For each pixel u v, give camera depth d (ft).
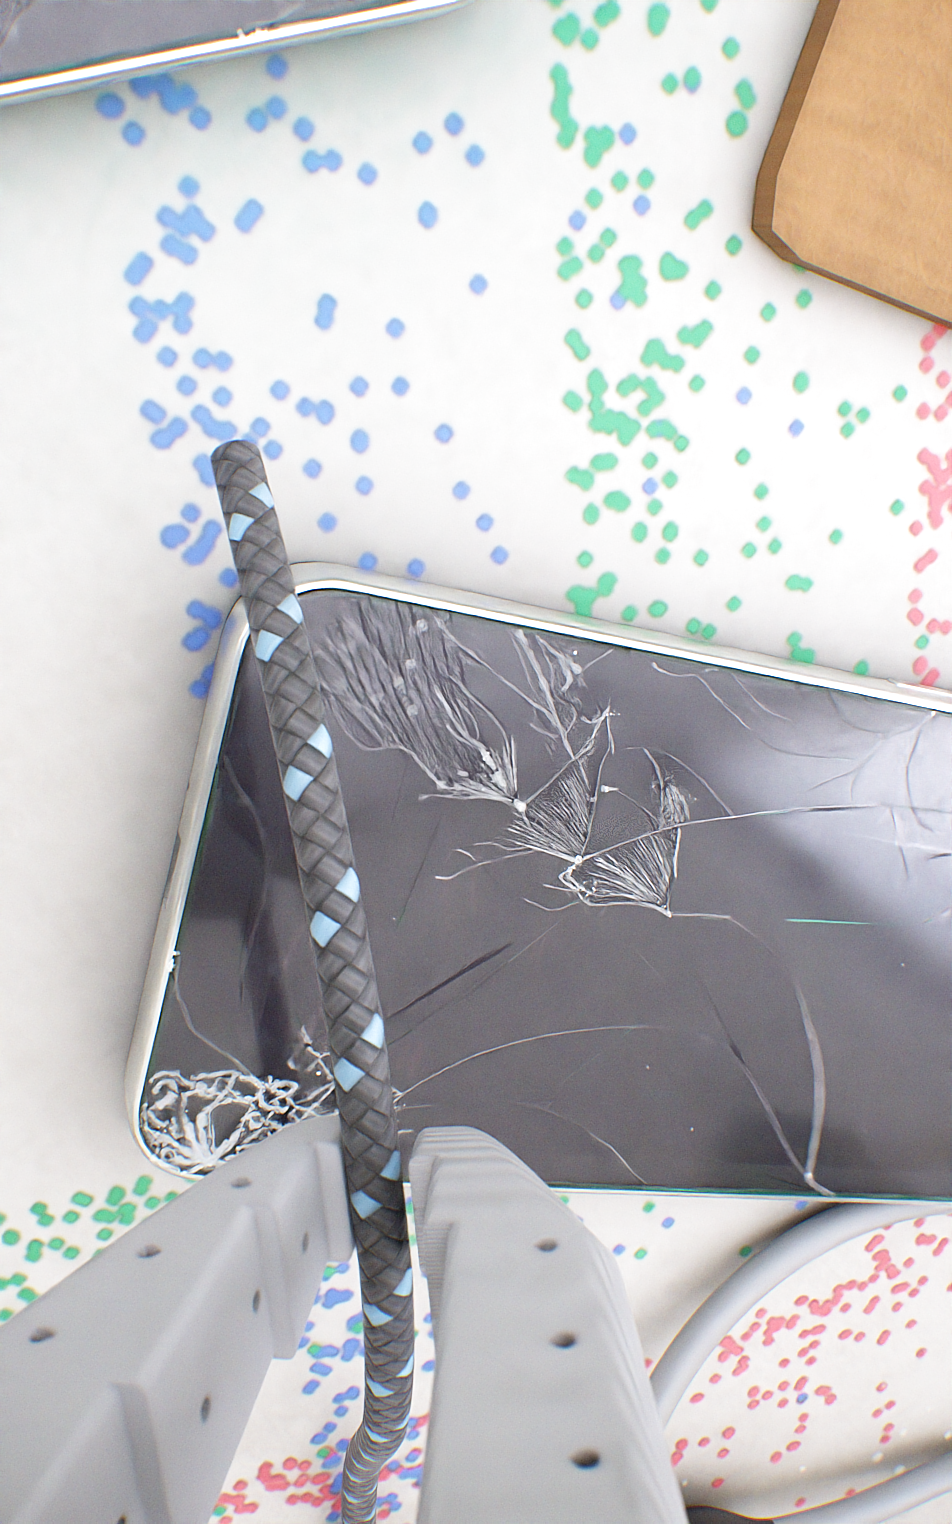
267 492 0.384
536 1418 0.256
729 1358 0.652
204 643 0.447
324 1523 0.611
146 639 0.441
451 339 0.436
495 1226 0.318
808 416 0.483
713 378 0.467
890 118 0.437
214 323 0.412
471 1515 0.234
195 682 0.451
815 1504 0.714
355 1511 0.562
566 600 0.481
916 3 0.426
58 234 0.391
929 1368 0.701
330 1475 0.601
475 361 0.440
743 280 0.458
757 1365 0.660
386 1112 0.357
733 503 0.487
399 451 0.444
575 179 0.429
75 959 0.475
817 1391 0.680
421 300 0.428
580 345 0.448
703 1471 0.677
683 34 0.423
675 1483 0.246
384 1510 0.619
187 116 0.390
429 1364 0.594
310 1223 0.360
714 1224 0.616
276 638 0.362
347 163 0.407
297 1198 0.349
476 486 0.456
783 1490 0.702
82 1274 0.310
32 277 0.393
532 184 0.426
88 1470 0.261
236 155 0.397
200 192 0.398
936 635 0.535
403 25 0.398
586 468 0.465
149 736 0.453
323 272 0.416
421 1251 0.364
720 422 0.474
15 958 0.468
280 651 0.361
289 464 0.435
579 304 0.443
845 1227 0.618
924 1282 0.674
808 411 0.483
